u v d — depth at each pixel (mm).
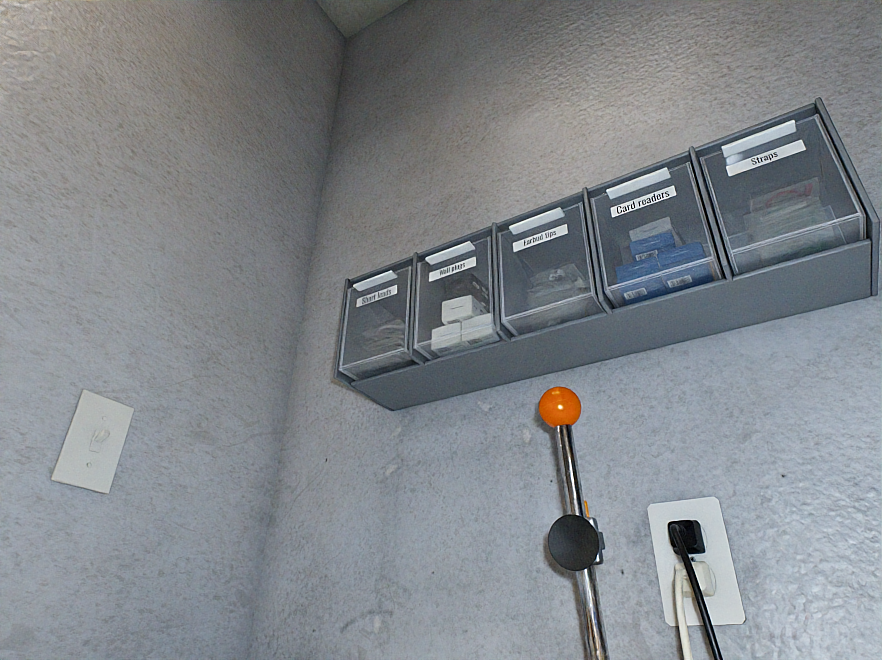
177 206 933
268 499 936
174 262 900
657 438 662
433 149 1137
